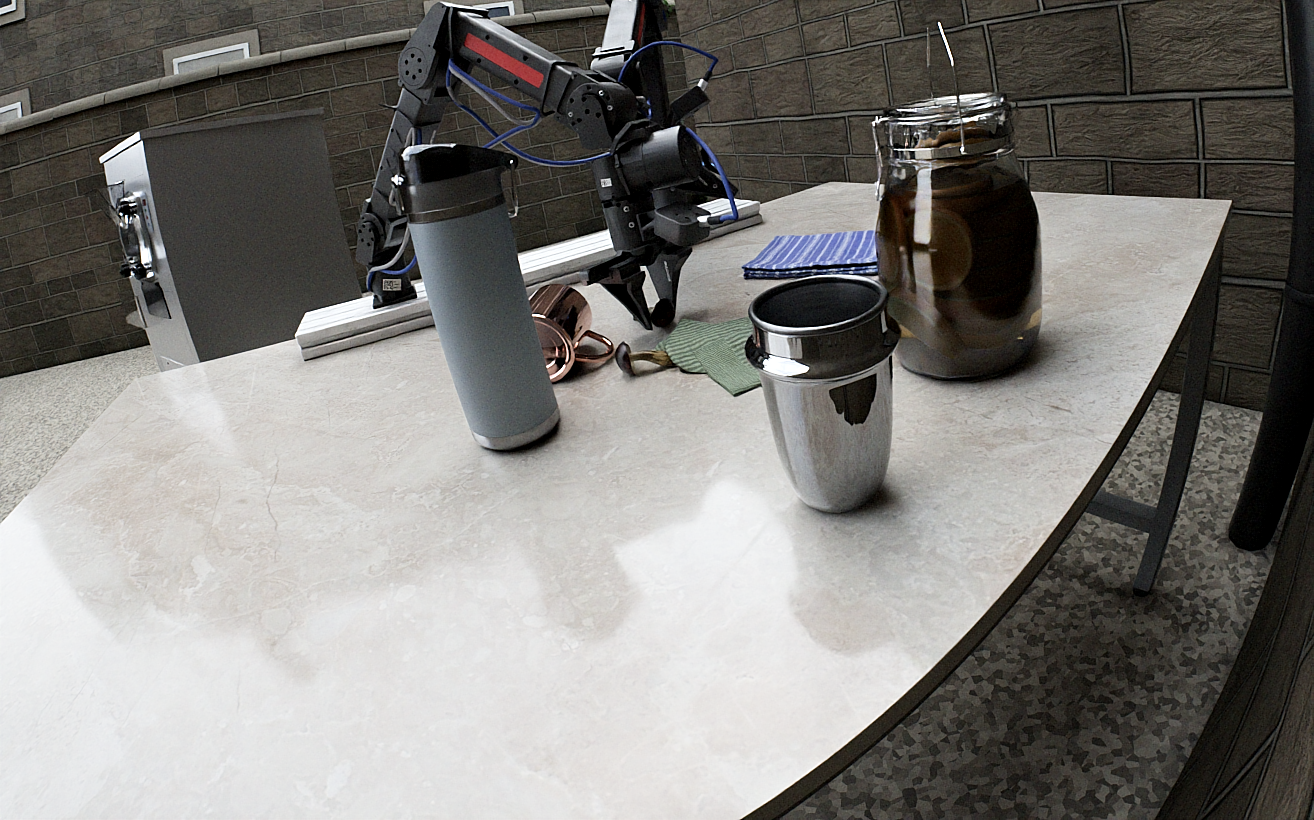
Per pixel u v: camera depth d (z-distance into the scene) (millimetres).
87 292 2625
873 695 163
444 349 389
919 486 295
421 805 108
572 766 138
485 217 385
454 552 279
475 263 377
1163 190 1253
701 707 169
